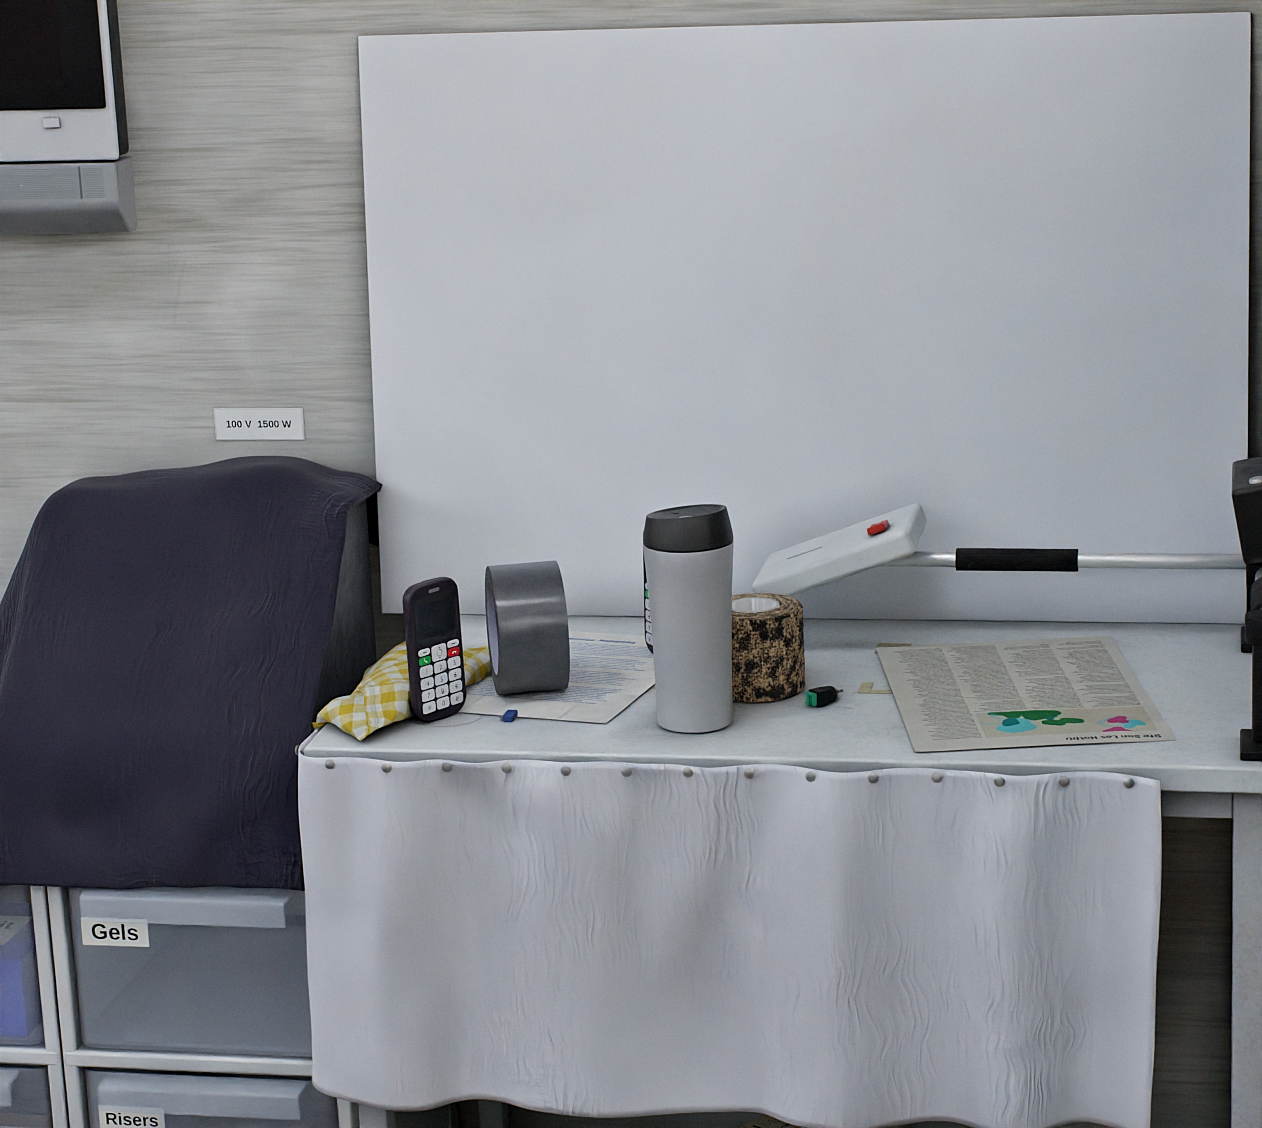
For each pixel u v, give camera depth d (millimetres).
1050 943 2416
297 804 2641
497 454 2849
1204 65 2662
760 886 2459
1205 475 2723
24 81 2781
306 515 2789
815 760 2426
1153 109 2677
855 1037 2453
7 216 2830
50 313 2940
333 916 2534
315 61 2826
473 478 2857
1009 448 2753
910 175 2729
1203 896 2862
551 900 2484
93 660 2737
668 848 2470
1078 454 2742
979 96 2705
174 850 2651
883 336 2758
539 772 2468
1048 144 2700
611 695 2608
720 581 2471
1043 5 2685
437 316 2838
